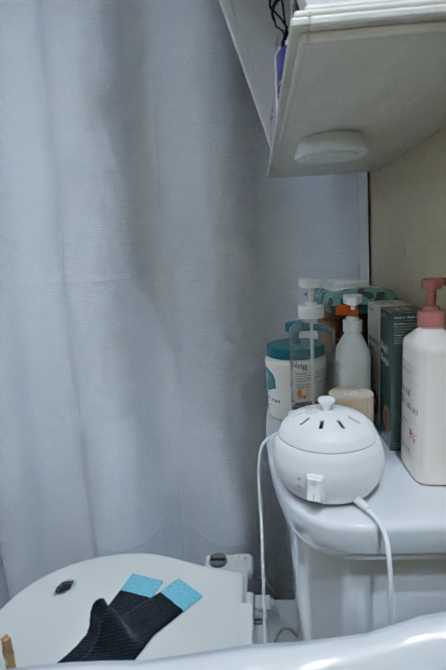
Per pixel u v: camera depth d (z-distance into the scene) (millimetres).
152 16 948
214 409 968
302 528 437
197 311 954
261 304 972
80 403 1006
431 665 182
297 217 966
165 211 999
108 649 654
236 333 948
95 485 1003
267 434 622
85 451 1021
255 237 949
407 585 435
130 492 1002
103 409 967
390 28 283
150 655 653
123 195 949
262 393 993
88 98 893
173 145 944
